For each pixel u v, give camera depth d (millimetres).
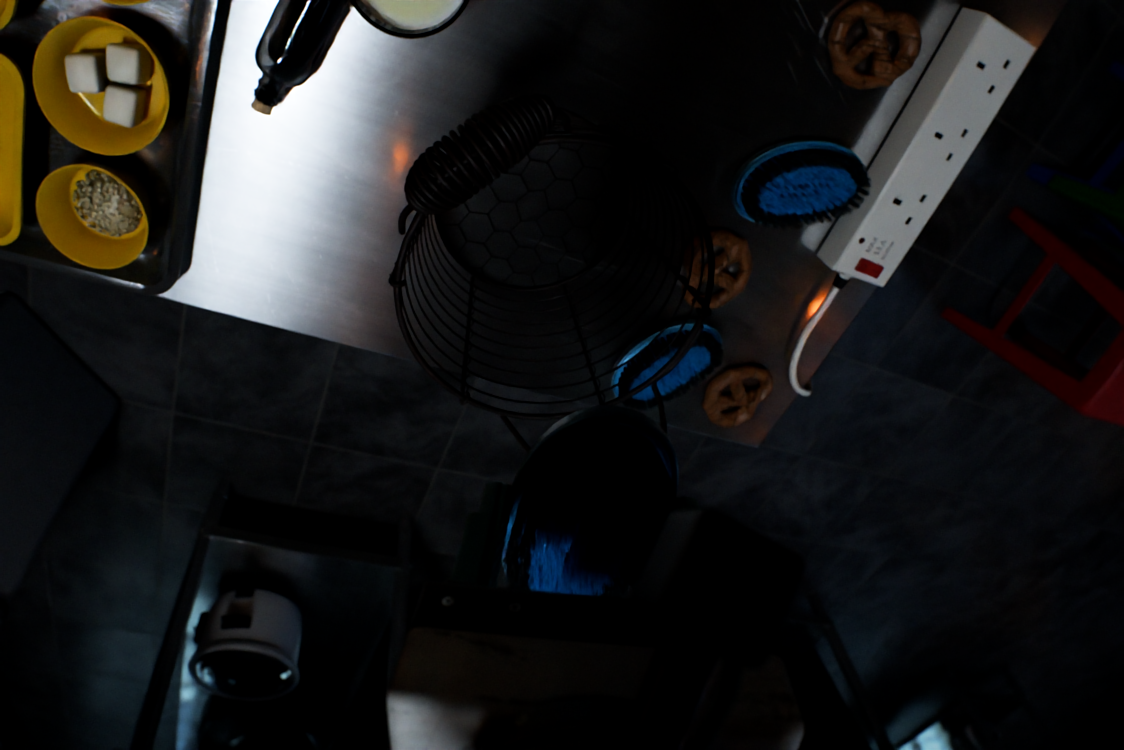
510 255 558
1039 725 2871
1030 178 1485
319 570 1674
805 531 2168
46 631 2020
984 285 1660
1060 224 1576
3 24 373
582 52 473
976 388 1882
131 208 478
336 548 1679
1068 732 4151
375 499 1828
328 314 572
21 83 396
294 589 1707
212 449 1654
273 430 1642
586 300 597
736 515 2069
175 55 435
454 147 309
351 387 1596
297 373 1553
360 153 496
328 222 524
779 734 162
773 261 598
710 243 401
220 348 1486
